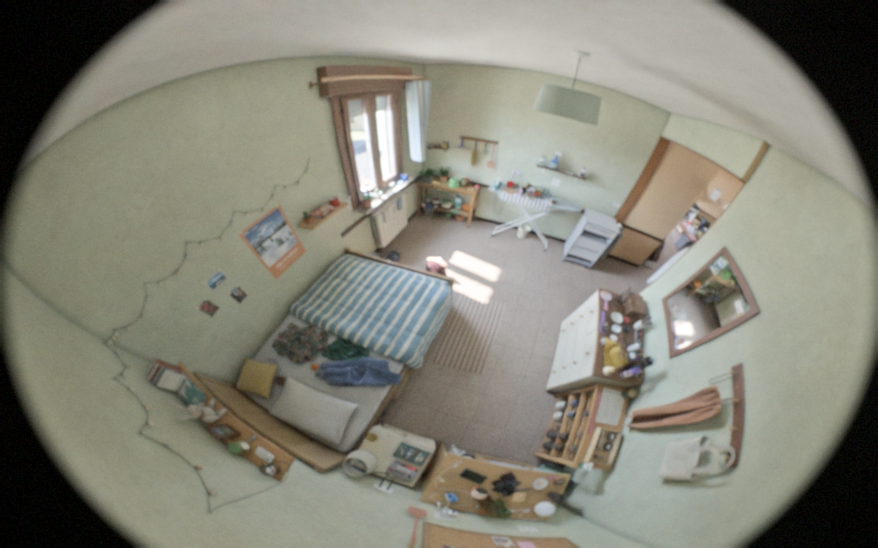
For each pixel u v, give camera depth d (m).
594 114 0.807
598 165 2.248
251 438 0.633
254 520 0.215
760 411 0.267
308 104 1.104
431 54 1.186
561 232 3.354
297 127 1.170
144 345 0.677
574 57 0.682
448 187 3.069
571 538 0.416
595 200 2.672
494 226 3.660
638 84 0.777
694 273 1.094
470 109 2.218
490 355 2.248
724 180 3.011
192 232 0.885
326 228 2.038
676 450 0.540
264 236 1.424
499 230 3.434
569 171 2.493
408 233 3.453
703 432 0.508
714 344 0.756
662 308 1.385
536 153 2.464
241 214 1.166
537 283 2.897
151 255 0.674
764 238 0.507
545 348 2.301
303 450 0.953
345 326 1.762
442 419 1.806
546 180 2.740
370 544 0.308
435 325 1.983
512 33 0.500
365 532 0.381
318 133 1.366
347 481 0.828
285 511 0.339
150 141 0.391
